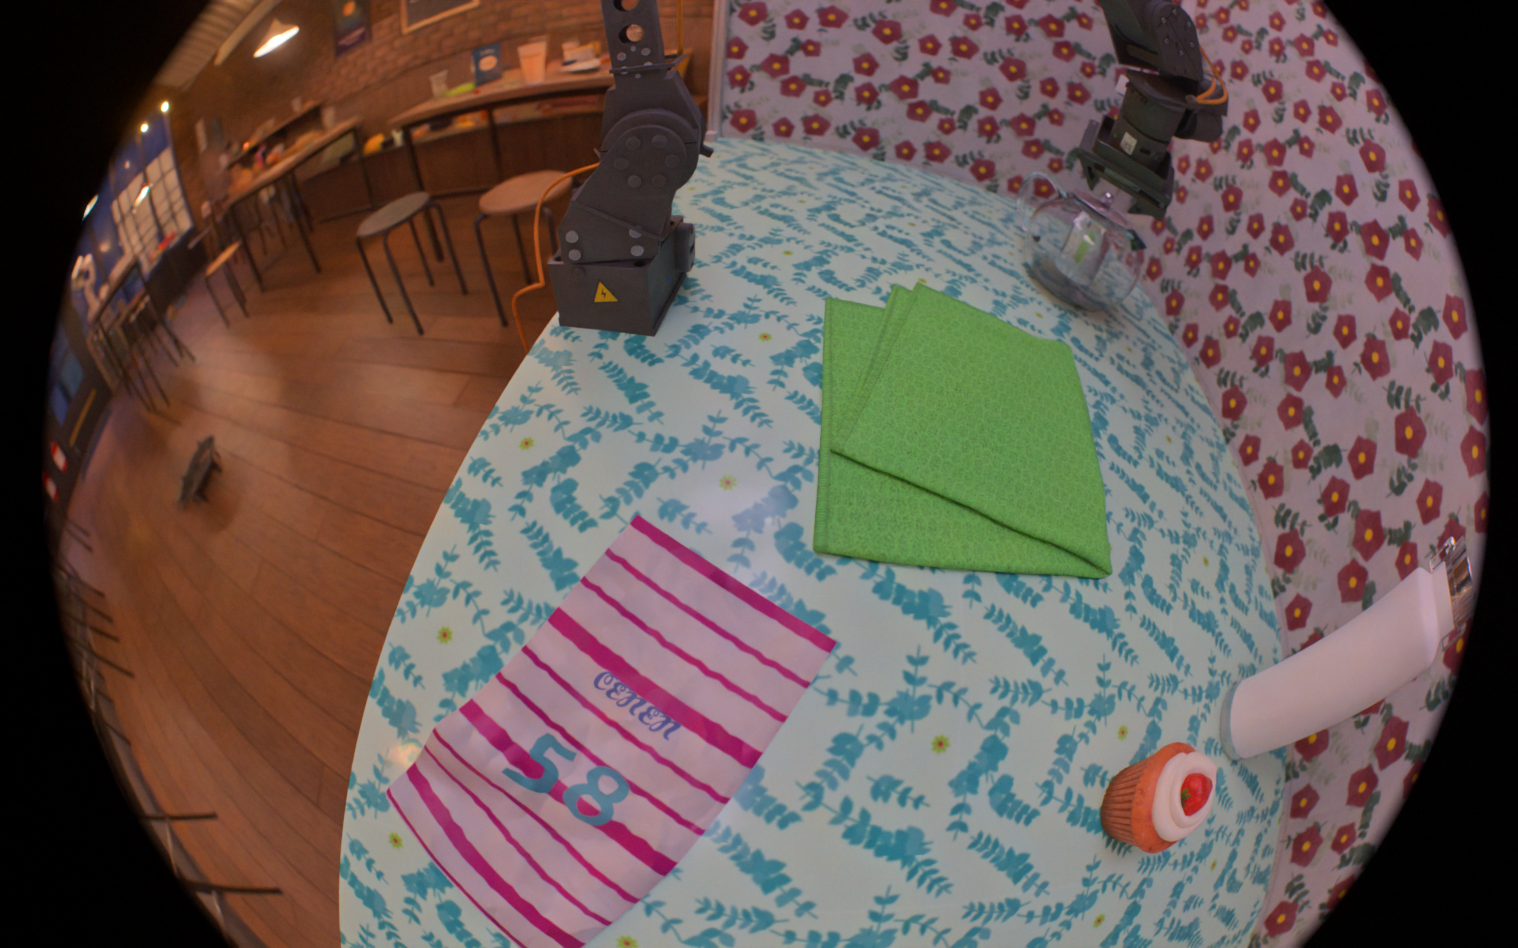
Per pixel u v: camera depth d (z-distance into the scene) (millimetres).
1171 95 198
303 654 727
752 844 187
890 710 235
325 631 781
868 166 683
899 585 279
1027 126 581
